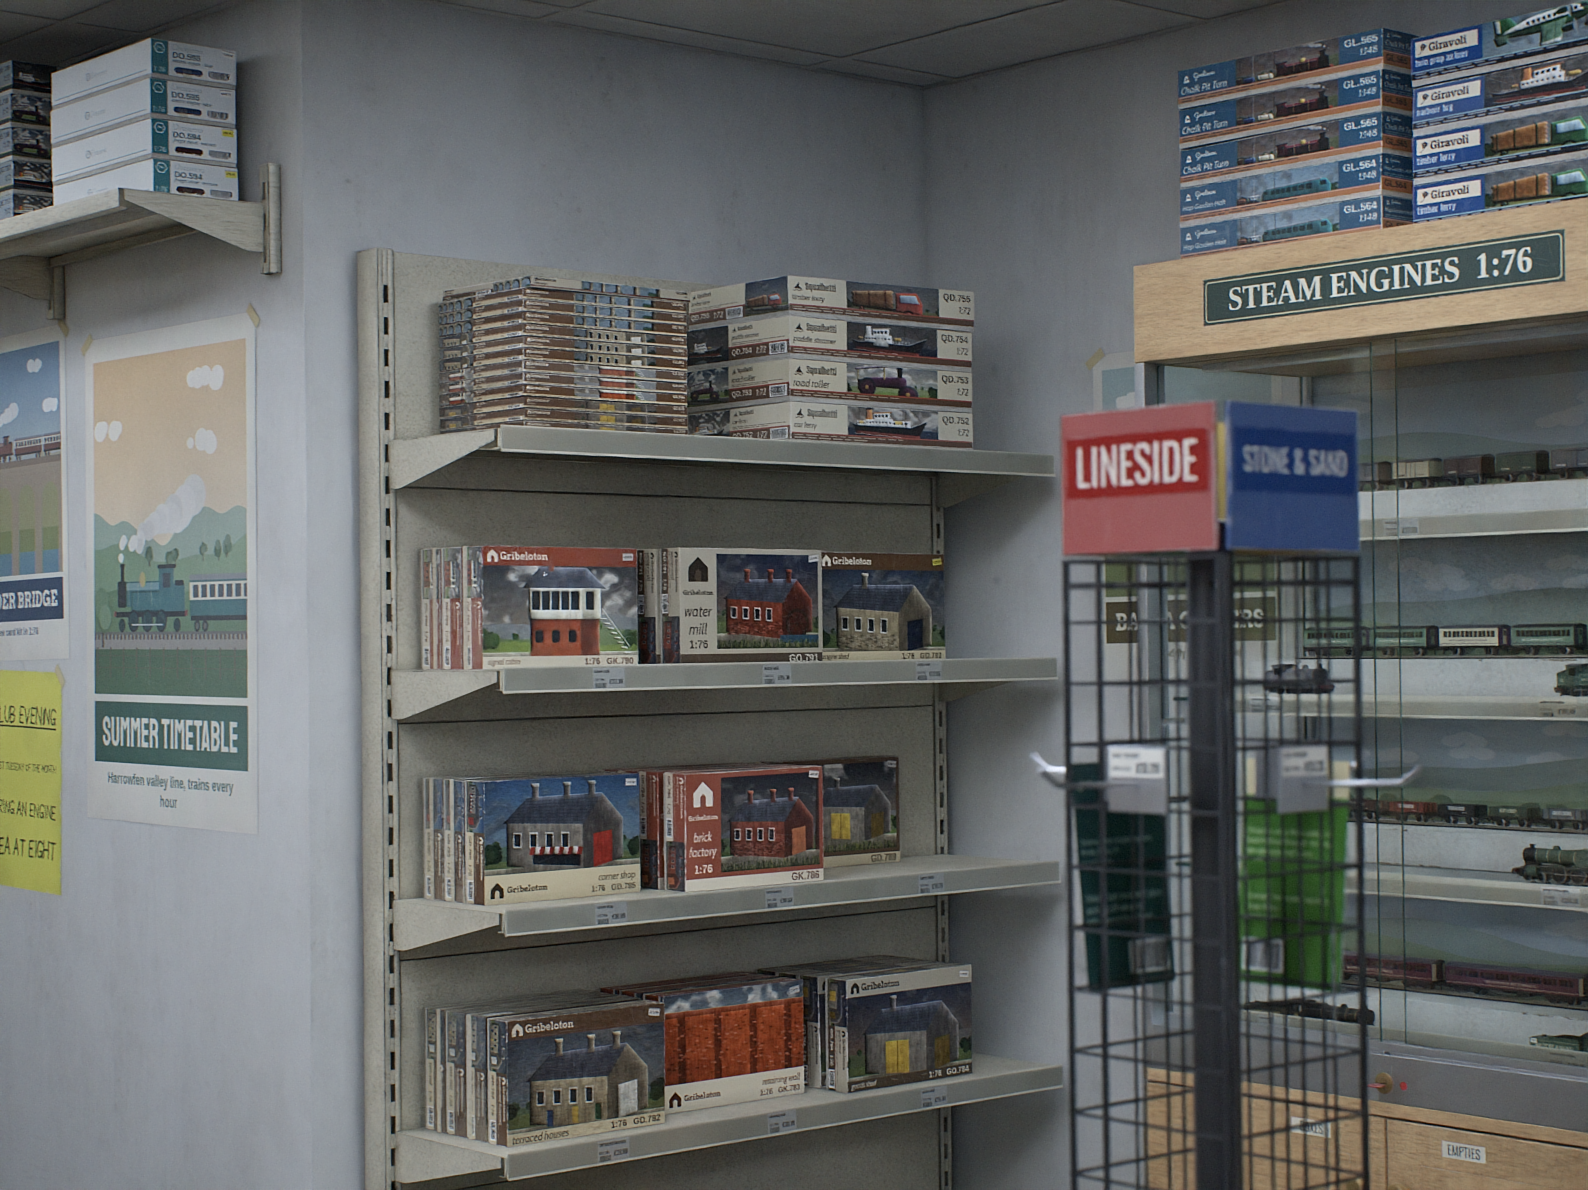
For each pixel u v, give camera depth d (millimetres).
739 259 4831
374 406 4248
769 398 4462
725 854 4367
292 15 4268
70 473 4846
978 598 5026
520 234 4518
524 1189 4400
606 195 4637
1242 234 4093
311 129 4258
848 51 4806
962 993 4718
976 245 5030
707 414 4585
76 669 4829
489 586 4149
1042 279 4903
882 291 4561
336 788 4267
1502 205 3773
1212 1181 2190
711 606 4360
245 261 4380
